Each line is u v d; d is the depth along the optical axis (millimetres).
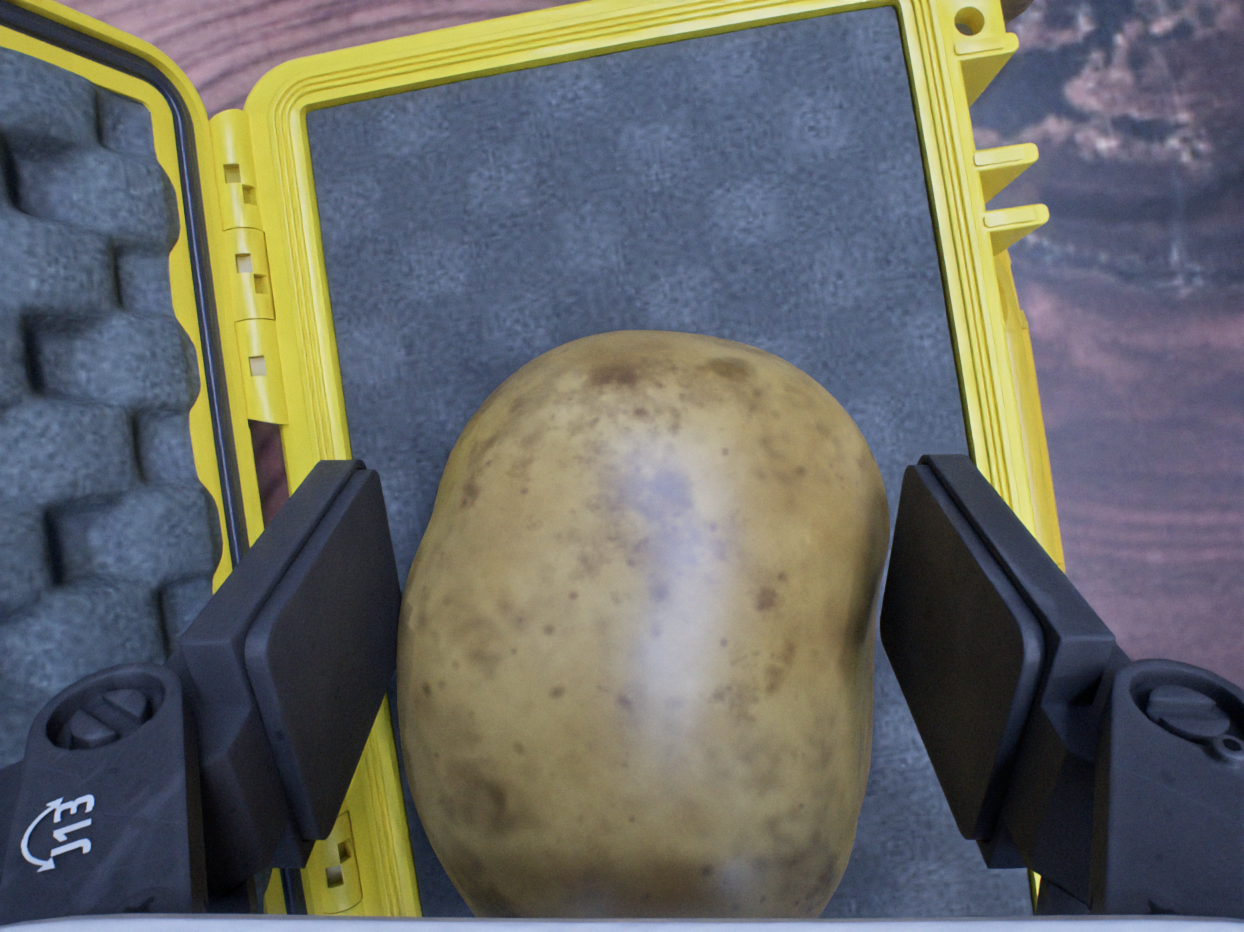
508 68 156
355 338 159
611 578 96
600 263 155
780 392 108
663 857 88
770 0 150
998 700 77
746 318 153
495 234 156
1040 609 73
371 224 158
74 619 119
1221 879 51
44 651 117
